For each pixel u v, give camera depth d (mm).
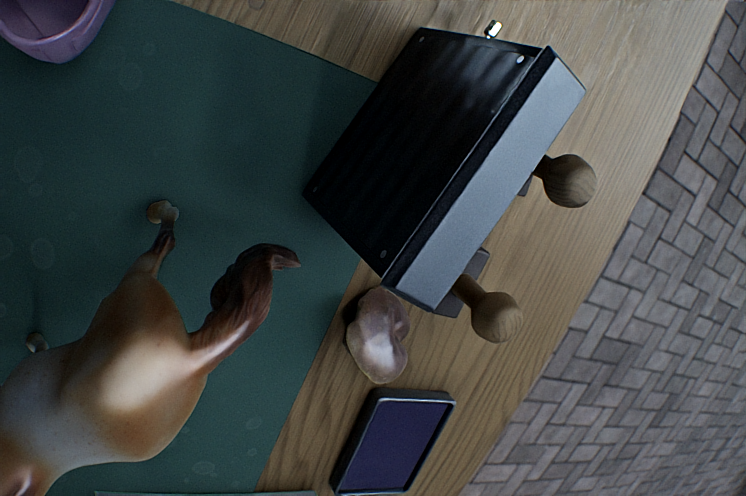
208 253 303
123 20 229
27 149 235
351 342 327
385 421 408
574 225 411
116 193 266
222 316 210
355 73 291
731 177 2022
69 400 173
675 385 2581
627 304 2058
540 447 2264
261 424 373
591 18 335
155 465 352
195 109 265
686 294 2231
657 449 2865
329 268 339
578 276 439
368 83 296
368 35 286
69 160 248
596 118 374
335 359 376
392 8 284
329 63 282
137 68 243
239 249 309
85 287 280
